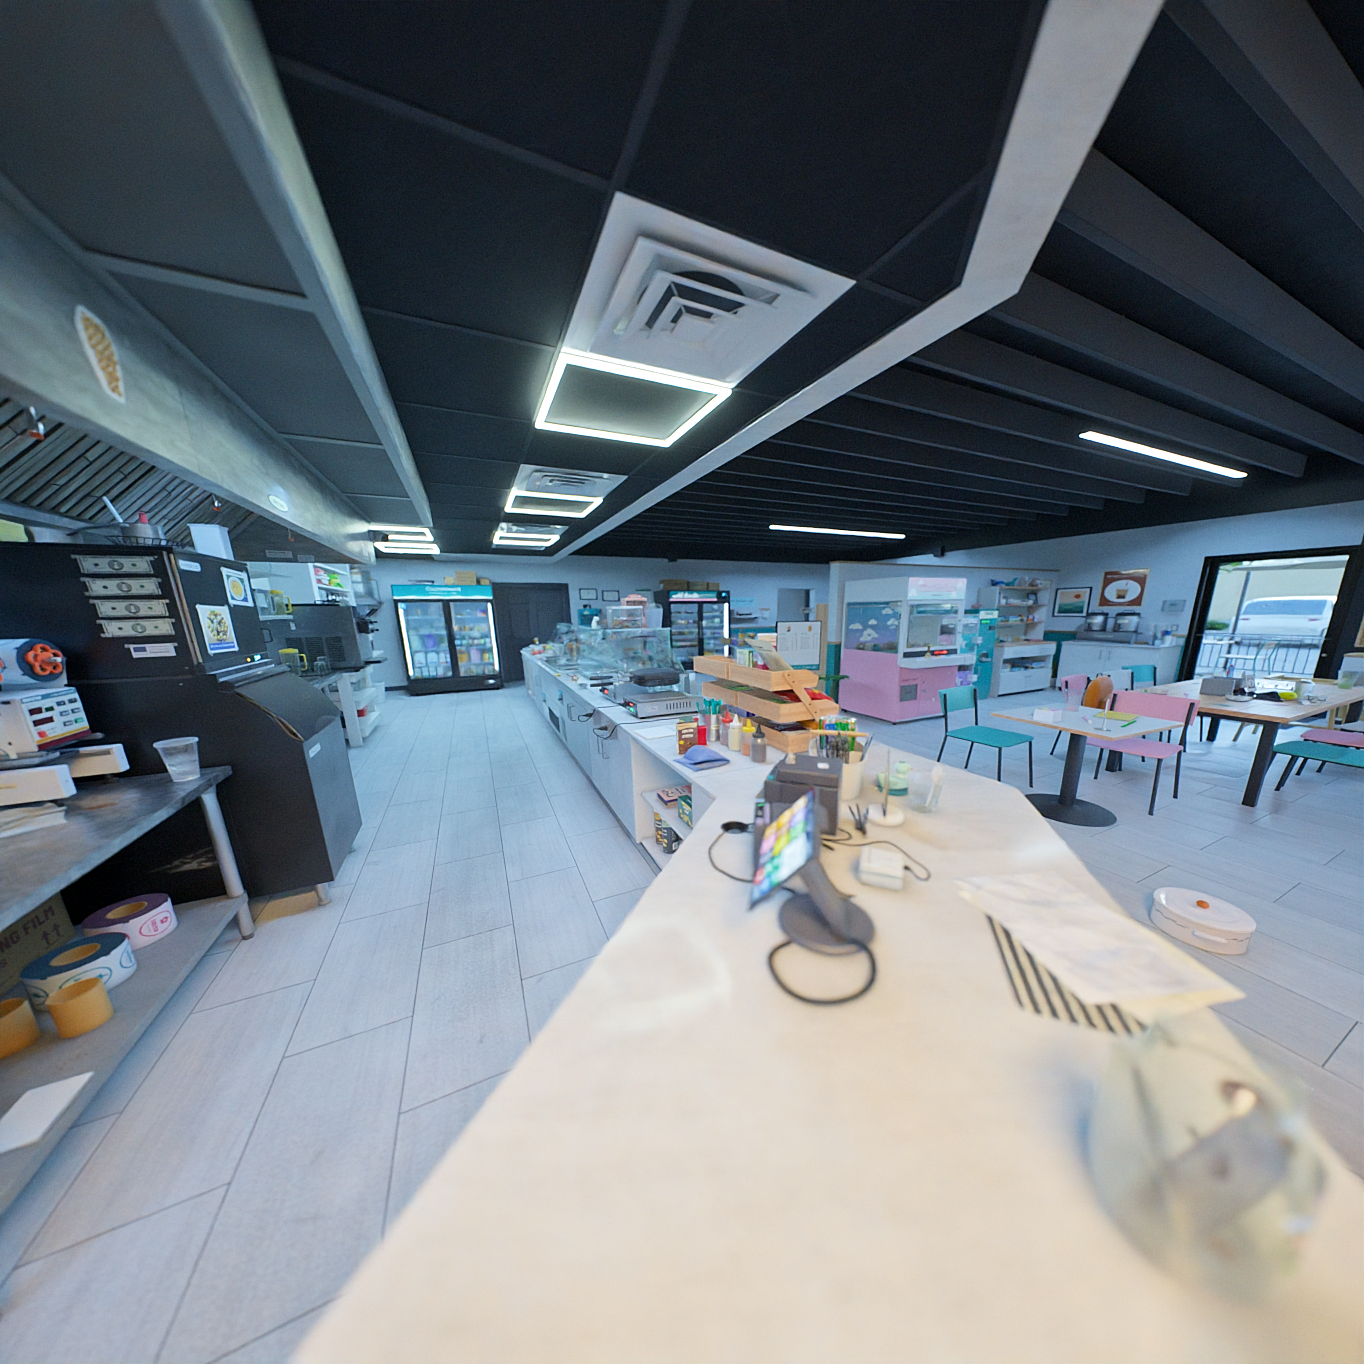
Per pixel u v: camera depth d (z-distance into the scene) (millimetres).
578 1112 497
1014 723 4687
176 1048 1286
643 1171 444
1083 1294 361
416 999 1438
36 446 1501
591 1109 499
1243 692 3118
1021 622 6126
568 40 651
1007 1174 438
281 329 1016
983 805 1245
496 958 1604
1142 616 5897
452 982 1502
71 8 476
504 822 2638
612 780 2527
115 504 1946
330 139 782
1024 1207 413
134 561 1460
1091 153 1462
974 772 3328
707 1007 625
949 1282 368
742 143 797
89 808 1283
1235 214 1742
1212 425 3702
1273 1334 340
